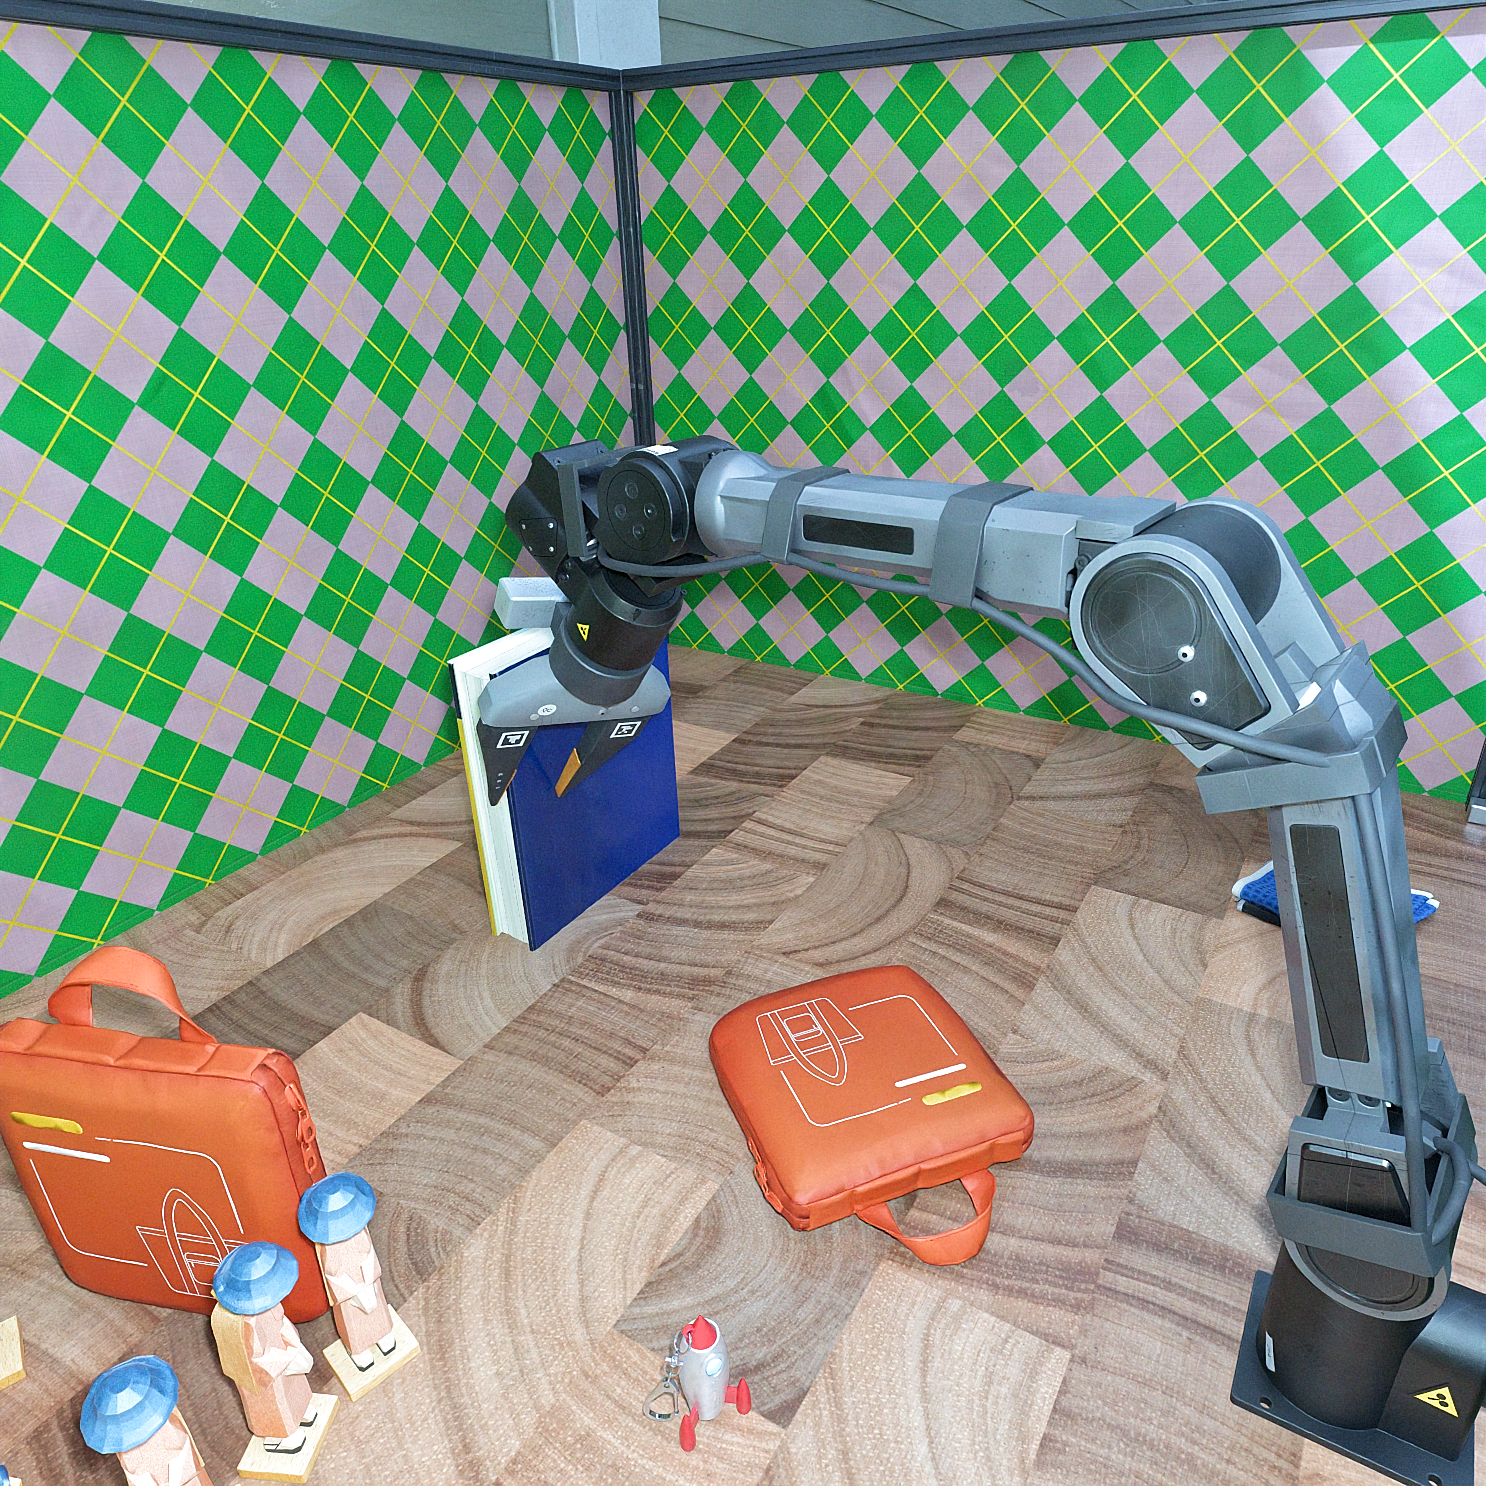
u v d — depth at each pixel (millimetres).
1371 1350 473
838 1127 627
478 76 1011
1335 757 382
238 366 873
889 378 1150
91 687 825
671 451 560
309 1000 804
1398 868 419
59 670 802
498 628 1195
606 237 1214
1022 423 1095
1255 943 835
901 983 744
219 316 851
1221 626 387
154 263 800
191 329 834
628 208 1210
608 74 1136
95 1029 510
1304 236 910
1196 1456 494
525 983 815
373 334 976
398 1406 525
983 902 894
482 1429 514
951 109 1014
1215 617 387
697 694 1300
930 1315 561
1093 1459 494
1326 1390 493
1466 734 995
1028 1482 486
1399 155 857
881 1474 491
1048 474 1102
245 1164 492
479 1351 550
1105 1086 704
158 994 484
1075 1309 562
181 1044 501
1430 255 872
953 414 1129
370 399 988
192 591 879
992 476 1133
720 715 1243
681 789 1085
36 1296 585
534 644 807
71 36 724
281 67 852
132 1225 530
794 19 2125
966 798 1053
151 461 828
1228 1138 662
